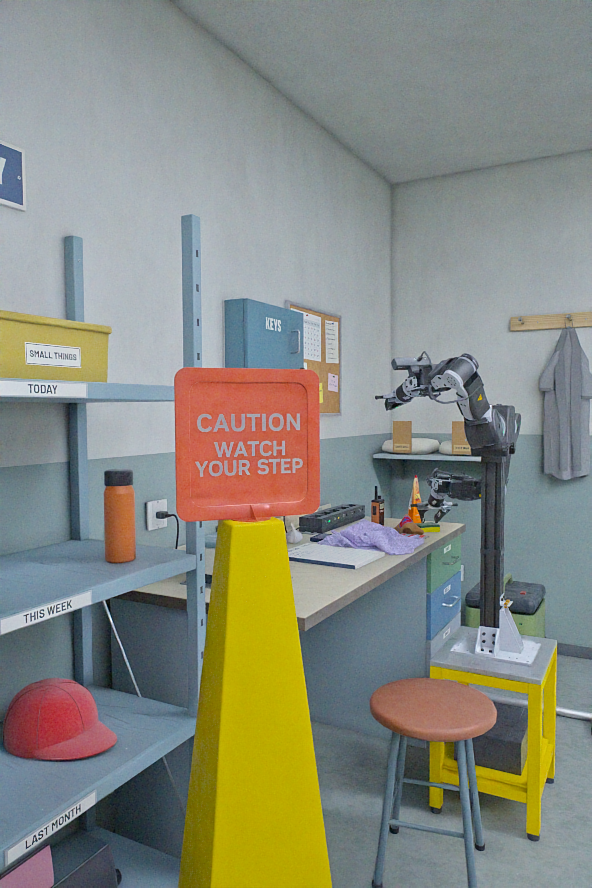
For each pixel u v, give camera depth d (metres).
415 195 3.579
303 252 2.769
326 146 2.934
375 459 3.519
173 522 2.066
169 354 2.032
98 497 1.788
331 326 2.986
